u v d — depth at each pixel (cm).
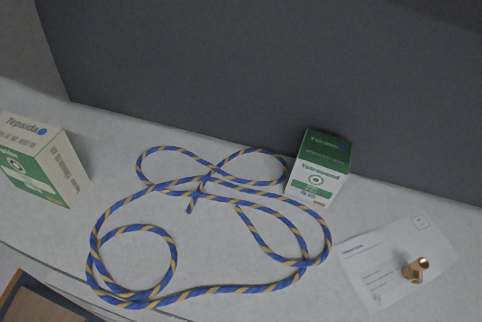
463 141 40.7
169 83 48.3
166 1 37.3
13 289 69.4
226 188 46.9
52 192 37.6
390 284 37.7
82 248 36.7
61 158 36.0
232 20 37.2
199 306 33.6
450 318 34.4
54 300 90.9
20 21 40.3
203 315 32.9
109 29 42.9
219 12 36.8
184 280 35.6
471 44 30.3
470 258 41.6
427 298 36.6
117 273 35.1
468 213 48.6
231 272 37.1
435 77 35.0
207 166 48.0
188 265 37.1
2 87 40.9
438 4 28.5
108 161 48.2
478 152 41.3
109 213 40.4
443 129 40.4
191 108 51.4
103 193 43.5
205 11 37.2
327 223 44.2
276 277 37.3
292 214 44.7
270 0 34.0
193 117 53.0
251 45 39.2
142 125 55.7
